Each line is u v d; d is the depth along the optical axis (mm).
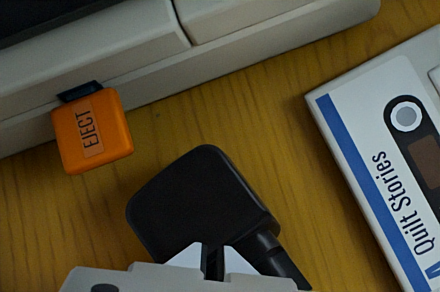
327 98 290
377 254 289
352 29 305
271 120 304
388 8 303
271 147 302
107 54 257
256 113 306
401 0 303
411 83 286
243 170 303
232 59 289
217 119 308
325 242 293
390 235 279
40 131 296
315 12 274
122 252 306
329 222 294
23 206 316
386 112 286
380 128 285
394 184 281
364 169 284
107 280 165
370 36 303
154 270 185
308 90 304
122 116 270
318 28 286
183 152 308
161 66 277
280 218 297
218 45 275
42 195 315
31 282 310
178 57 275
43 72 259
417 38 288
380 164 283
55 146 318
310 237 294
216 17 256
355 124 287
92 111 270
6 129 286
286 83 306
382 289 287
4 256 314
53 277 309
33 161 318
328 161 298
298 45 295
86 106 270
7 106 270
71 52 258
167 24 254
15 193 317
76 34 259
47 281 309
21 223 315
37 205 315
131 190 309
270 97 306
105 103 270
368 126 286
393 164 282
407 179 281
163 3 255
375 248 290
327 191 296
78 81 268
